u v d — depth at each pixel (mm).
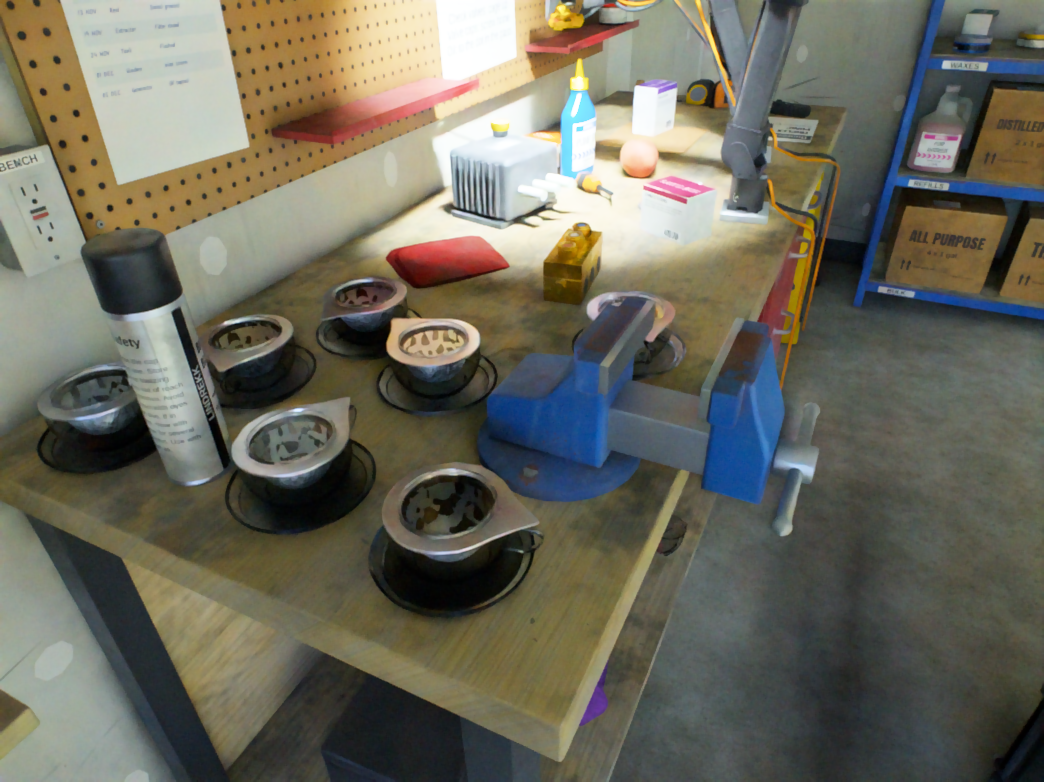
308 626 561
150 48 785
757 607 1645
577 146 1419
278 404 796
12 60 674
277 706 1252
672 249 1146
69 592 878
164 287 585
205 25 840
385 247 1175
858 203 3113
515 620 545
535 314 966
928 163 2568
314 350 896
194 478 677
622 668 1310
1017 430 2184
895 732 1388
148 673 930
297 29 969
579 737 1202
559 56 1732
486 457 690
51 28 690
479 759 592
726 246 1152
